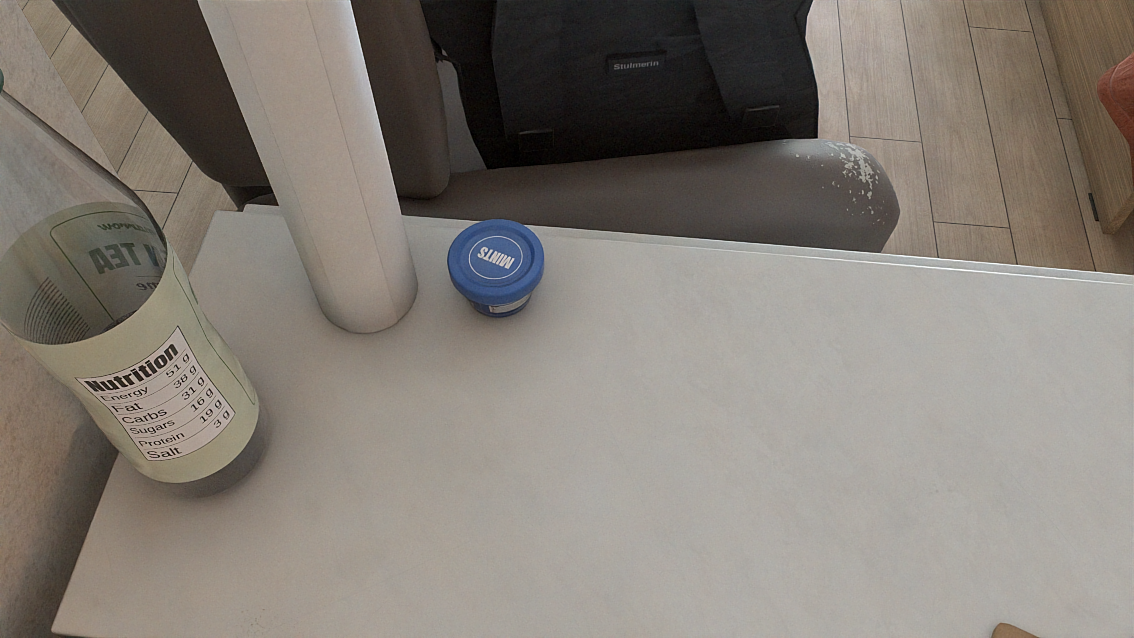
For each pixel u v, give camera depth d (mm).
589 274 539
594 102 841
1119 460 470
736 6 730
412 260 520
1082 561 442
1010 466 470
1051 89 1671
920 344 510
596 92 829
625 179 789
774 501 462
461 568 445
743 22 746
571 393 497
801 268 540
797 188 797
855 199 810
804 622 429
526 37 730
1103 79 1273
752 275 537
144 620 432
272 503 464
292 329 521
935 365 503
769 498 463
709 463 473
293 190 421
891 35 1753
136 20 618
